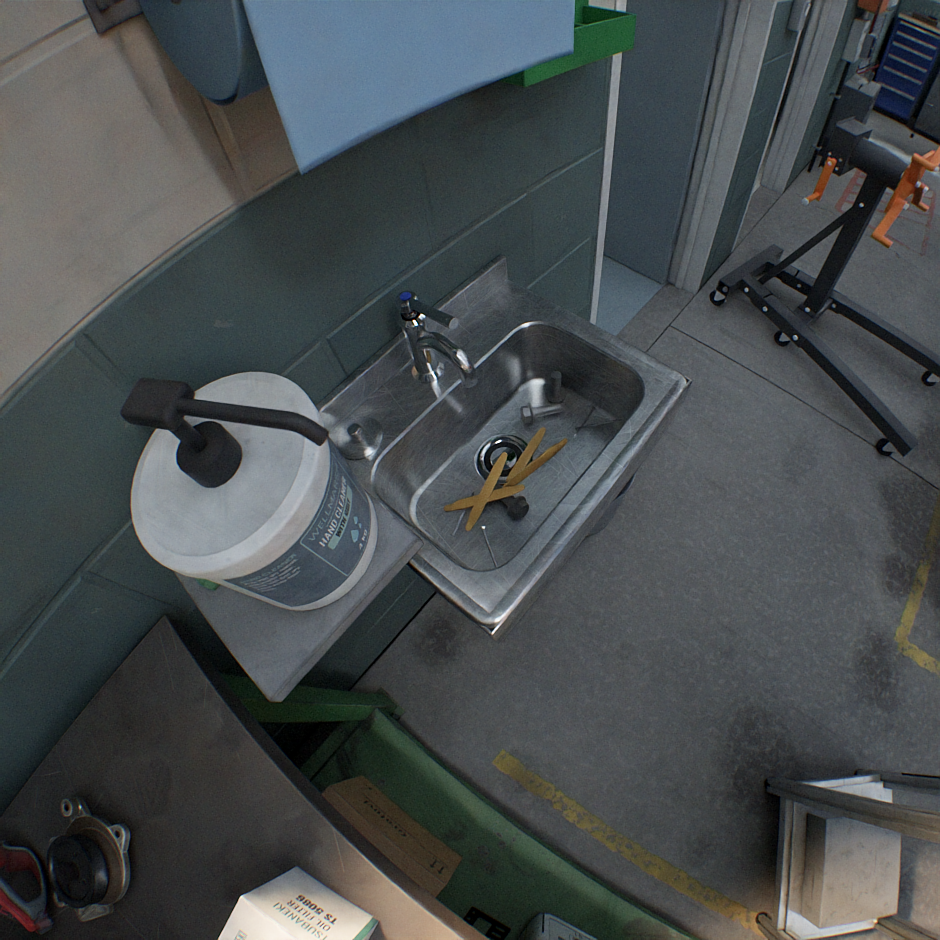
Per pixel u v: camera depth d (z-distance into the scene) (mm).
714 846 993
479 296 742
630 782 1094
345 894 326
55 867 241
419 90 250
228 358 444
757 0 1006
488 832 891
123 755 367
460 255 672
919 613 1302
